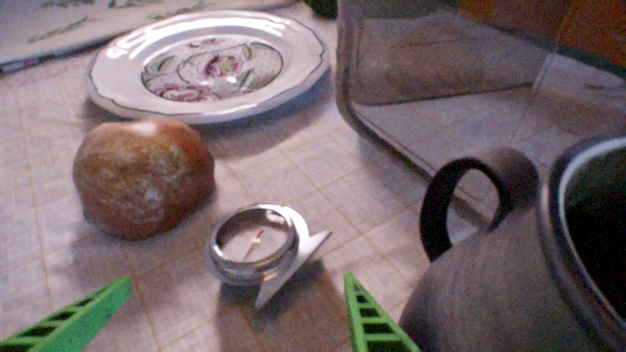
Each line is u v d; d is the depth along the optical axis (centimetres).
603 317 7.2
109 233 24.9
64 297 23.1
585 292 7.5
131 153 24.0
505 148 14.0
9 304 22.8
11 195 29.6
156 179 24.3
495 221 13.4
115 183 23.4
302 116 37.0
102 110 38.3
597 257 16.8
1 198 29.4
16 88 42.0
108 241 26.2
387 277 23.8
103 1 59.9
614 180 11.6
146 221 24.4
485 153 13.9
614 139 10.8
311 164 31.7
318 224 27.0
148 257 25.2
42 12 57.0
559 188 9.4
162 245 25.9
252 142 34.1
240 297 22.9
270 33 47.8
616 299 17.4
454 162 15.0
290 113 37.4
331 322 21.7
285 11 58.0
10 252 25.6
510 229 12.2
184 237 26.3
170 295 23.1
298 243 22.2
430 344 12.5
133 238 25.2
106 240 26.2
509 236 11.8
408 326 14.4
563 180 9.7
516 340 9.8
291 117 36.9
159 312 22.3
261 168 31.5
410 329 14.1
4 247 25.9
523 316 9.7
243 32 49.2
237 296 23.0
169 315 22.2
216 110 33.5
